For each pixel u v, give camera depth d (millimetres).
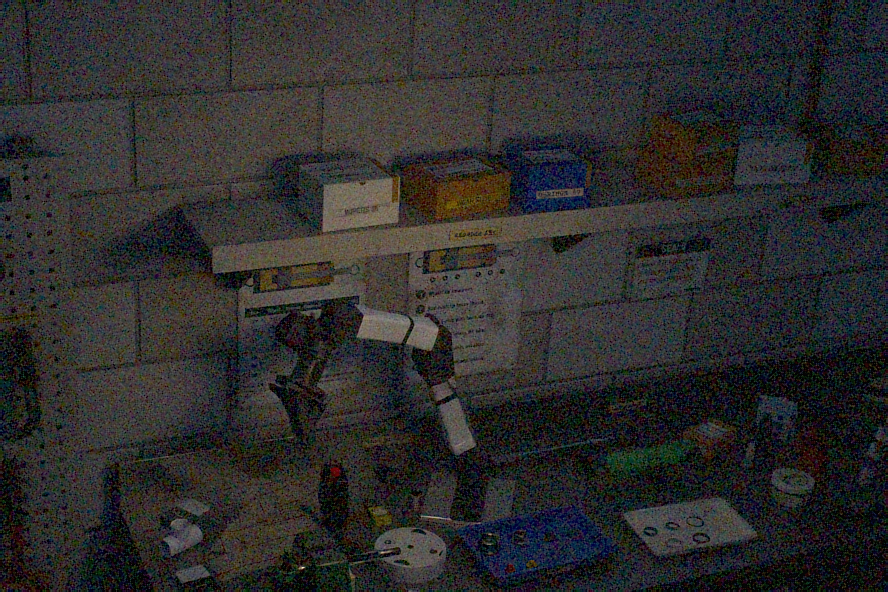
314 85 3128
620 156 3503
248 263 2917
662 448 3507
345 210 3011
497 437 3625
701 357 3850
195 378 3285
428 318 3163
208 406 3326
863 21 3631
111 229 3070
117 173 3028
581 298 3621
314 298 3318
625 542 3269
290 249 2941
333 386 3430
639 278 3660
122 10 2900
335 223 3012
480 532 3238
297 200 3165
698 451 3537
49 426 3139
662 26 3406
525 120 3360
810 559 3285
